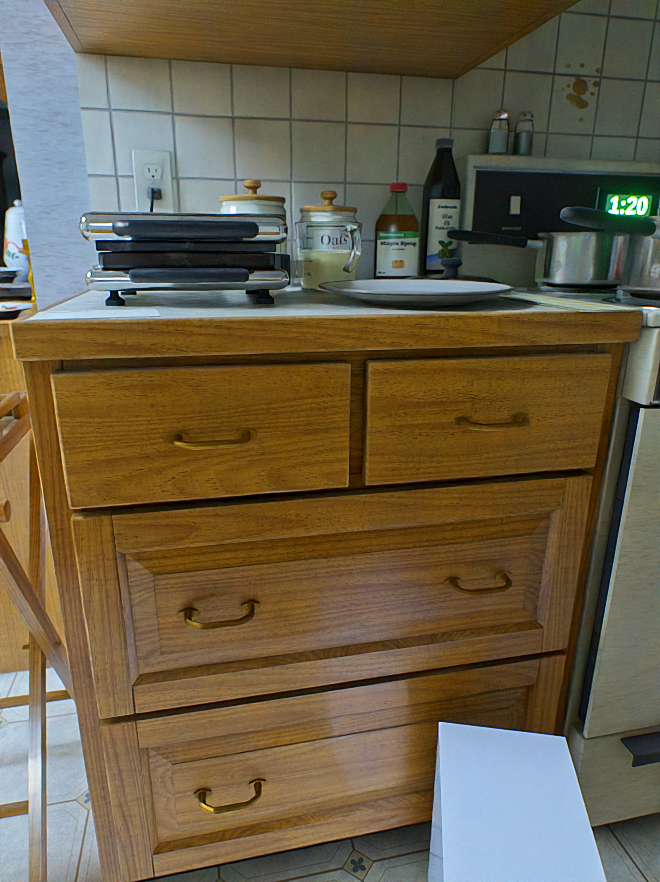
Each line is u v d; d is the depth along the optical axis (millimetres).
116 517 668
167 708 761
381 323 661
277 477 696
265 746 818
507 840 640
